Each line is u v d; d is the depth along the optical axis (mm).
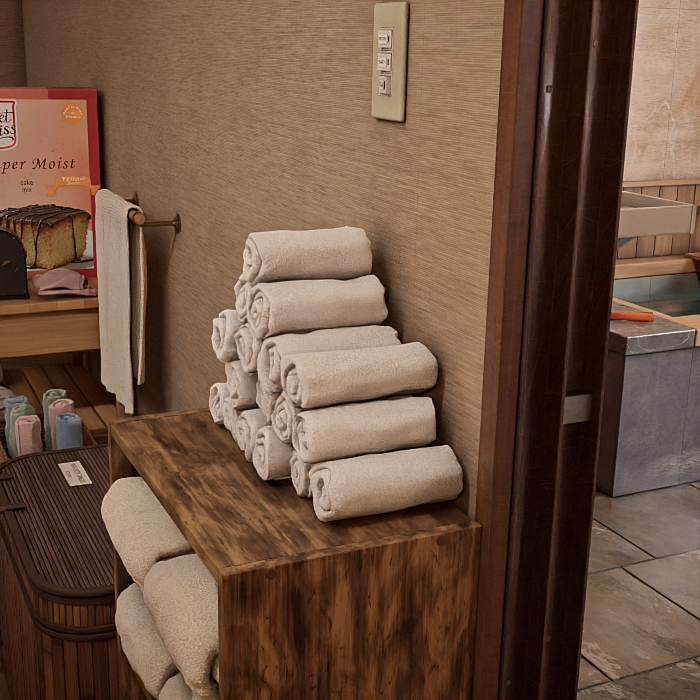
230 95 1606
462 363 1066
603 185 1004
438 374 1112
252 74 1514
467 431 1070
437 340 1107
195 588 1042
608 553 2969
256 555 969
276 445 1108
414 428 1072
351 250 1150
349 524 1036
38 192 2345
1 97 2271
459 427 1083
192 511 1057
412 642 1038
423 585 1026
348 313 1133
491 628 1060
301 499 1091
